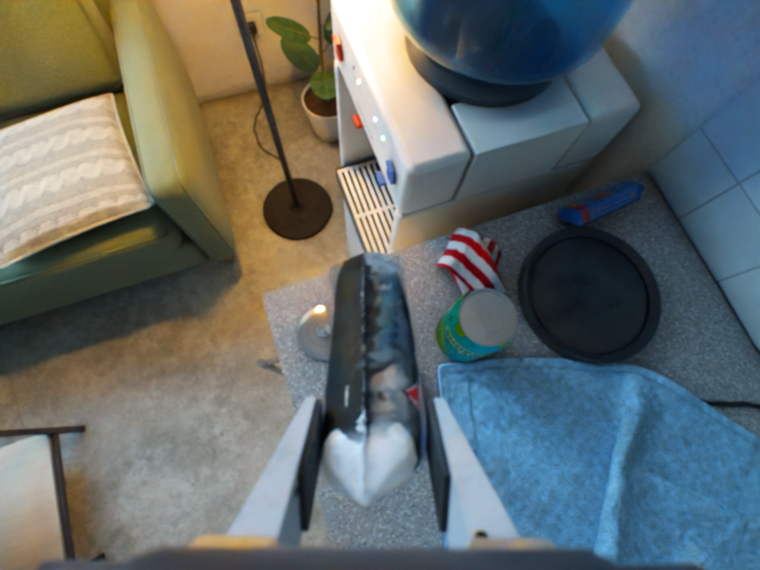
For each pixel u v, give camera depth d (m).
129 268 1.175
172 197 0.918
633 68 0.580
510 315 0.408
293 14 1.452
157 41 1.068
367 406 0.123
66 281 1.063
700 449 0.477
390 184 0.561
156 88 0.977
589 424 0.480
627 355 0.490
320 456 0.124
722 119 0.477
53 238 0.943
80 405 1.294
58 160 0.949
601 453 0.471
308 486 0.102
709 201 0.524
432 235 0.689
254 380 1.345
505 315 0.407
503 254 0.547
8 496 1.078
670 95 0.540
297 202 1.480
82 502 1.210
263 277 1.455
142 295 1.414
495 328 0.400
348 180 0.907
